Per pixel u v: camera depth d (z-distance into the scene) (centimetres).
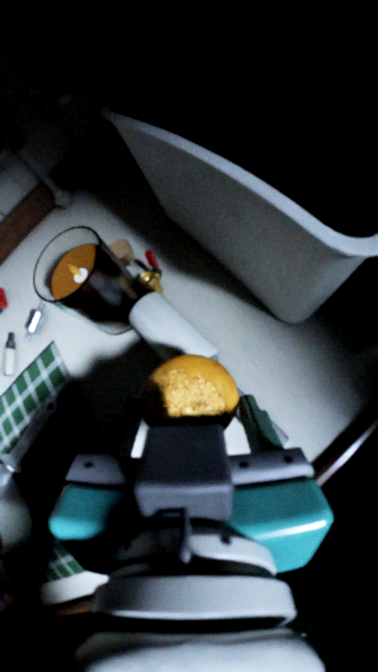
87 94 27.2
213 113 26.2
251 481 9.6
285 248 15.8
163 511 7.3
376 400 26.5
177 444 9.0
